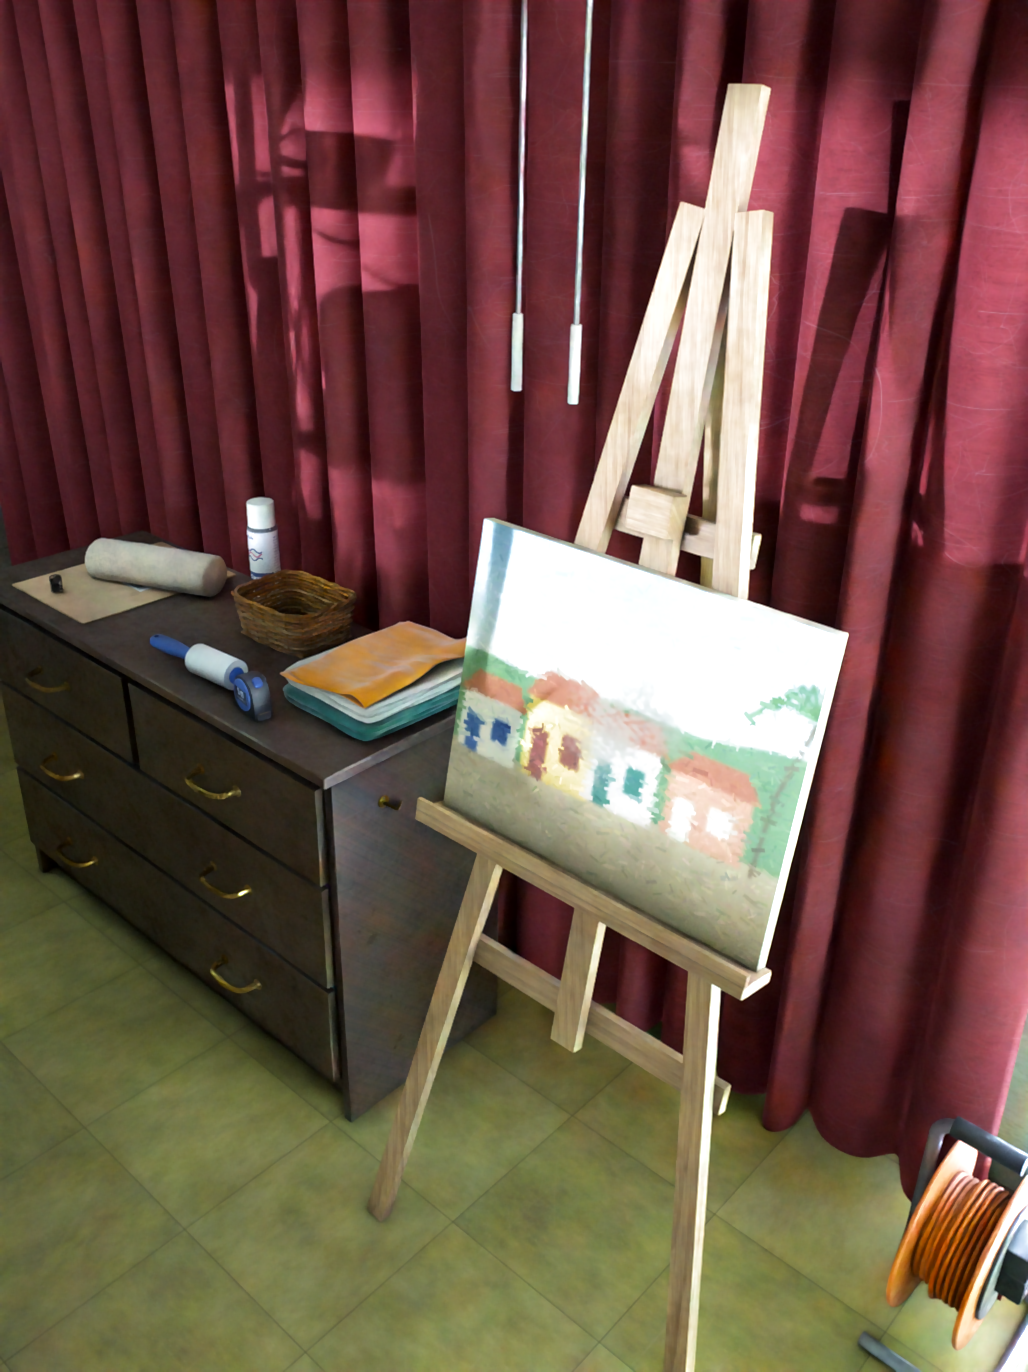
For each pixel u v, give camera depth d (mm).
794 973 1896
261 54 2015
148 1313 1768
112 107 2334
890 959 1815
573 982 1565
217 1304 1783
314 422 2294
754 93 1218
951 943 1726
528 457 1940
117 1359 1704
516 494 2029
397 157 1943
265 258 2238
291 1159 2023
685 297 1321
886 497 1533
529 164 1748
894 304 1419
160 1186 1969
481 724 1576
